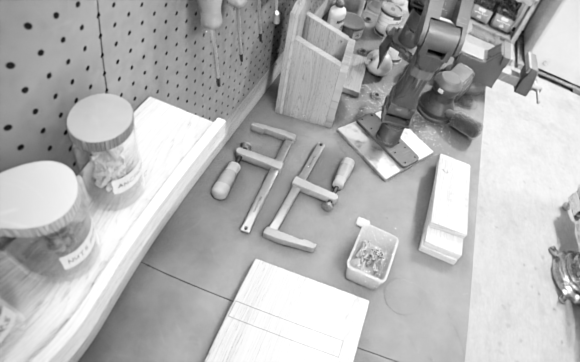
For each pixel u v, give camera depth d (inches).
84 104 15.01
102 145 14.39
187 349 26.27
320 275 32.93
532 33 147.46
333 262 34.02
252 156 37.39
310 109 42.67
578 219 92.75
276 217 34.53
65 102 15.08
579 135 128.97
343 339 29.46
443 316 33.94
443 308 34.42
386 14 57.76
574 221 101.43
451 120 49.75
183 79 25.42
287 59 38.69
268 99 44.27
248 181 36.64
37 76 13.19
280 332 28.41
